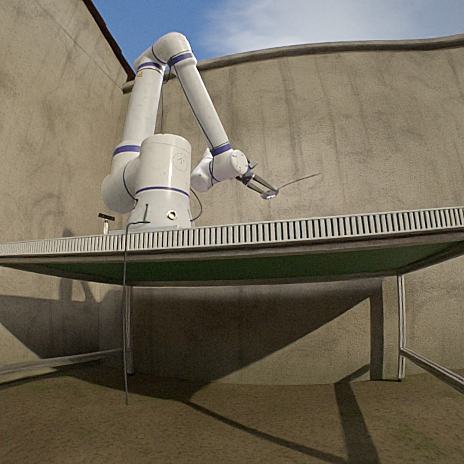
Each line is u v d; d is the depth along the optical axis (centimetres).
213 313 202.1
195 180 124.5
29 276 161.6
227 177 119.8
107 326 222.2
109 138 258.6
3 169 144.2
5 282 141.4
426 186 181.0
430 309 162.3
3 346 131.9
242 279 188.7
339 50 225.3
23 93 155.1
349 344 173.1
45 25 166.8
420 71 200.1
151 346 208.3
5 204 146.1
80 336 200.5
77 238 73.7
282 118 223.1
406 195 184.2
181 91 257.9
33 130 167.9
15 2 145.8
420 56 203.0
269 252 63.6
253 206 212.6
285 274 159.7
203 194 225.5
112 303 225.5
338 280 173.5
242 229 62.1
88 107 227.0
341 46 220.1
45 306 171.6
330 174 202.7
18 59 148.1
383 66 210.4
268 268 127.8
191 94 109.8
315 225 58.3
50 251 75.7
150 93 105.6
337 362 172.2
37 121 170.9
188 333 203.4
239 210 214.7
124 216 241.1
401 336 154.3
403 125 195.1
